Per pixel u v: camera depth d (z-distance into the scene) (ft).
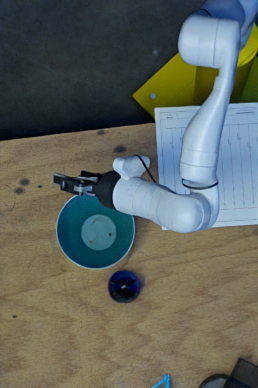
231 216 7.064
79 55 9.960
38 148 7.193
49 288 7.066
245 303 6.989
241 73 7.747
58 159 7.177
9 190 7.166
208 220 5.388
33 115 9.906
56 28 10.007
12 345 7.028
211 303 7.000
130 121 9.853
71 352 7.003
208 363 6.949
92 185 5.804
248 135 7.130
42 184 7.160
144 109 9.862
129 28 9.971
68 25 10.005
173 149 7.143
